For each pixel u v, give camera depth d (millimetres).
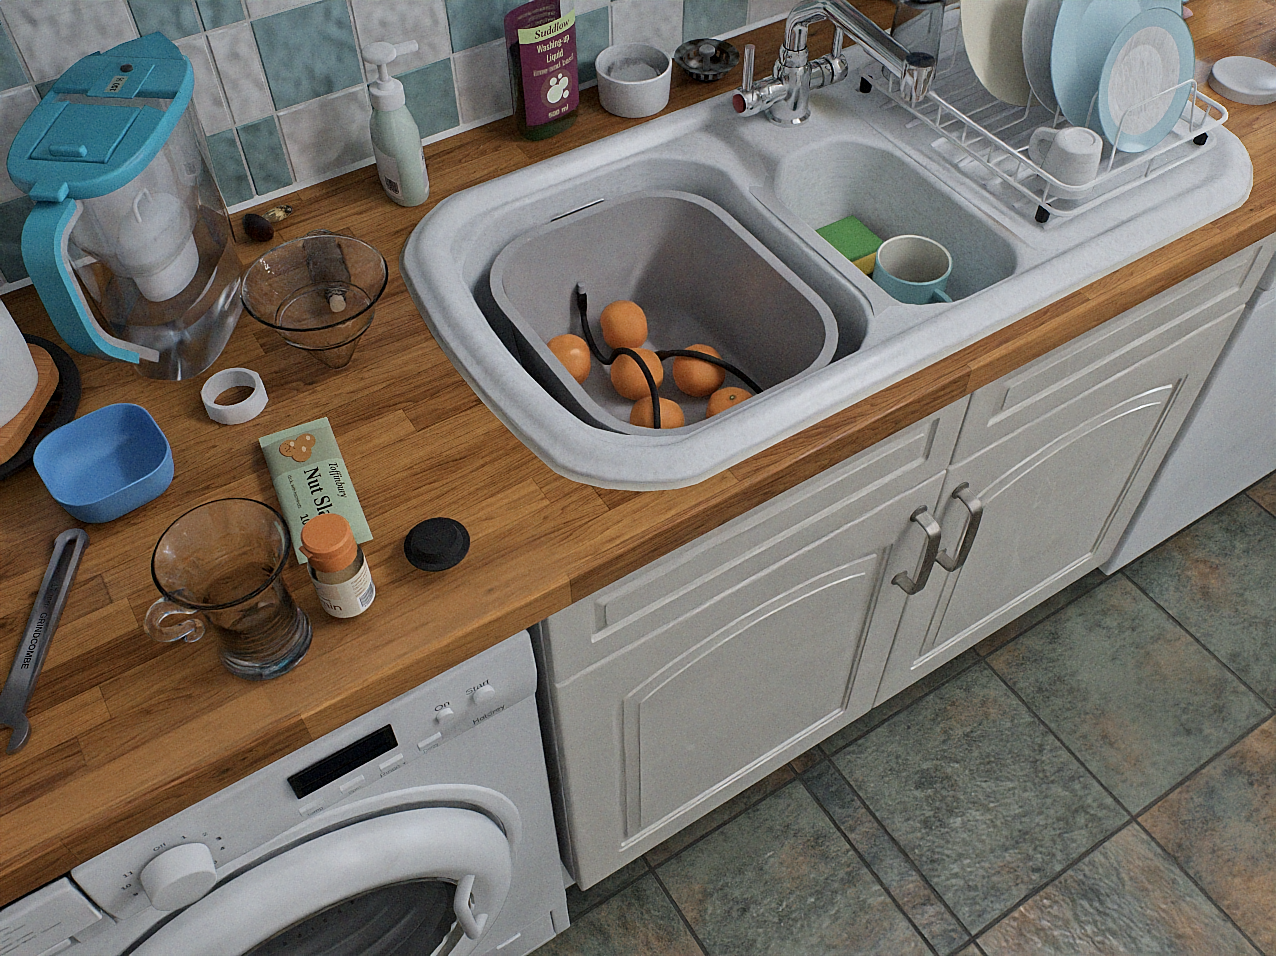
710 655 1239
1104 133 1213
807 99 1315
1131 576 2029
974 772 1794
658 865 1702
